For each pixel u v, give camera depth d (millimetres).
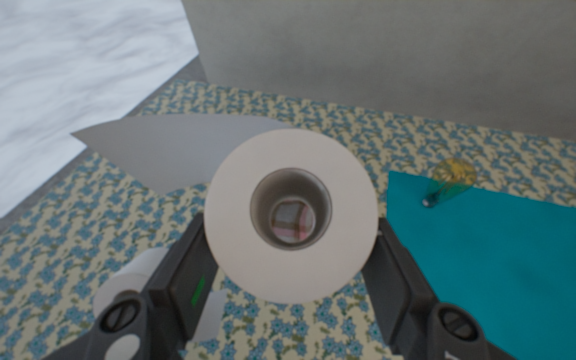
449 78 717
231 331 365
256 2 722
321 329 364
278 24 753
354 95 863
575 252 424
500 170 550
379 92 824
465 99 751
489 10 571
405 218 475
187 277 75
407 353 69
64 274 426
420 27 641
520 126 762
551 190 512
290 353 346
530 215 472
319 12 690
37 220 497
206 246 92
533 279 398
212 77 1009
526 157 573
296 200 488
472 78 698
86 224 488
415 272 73
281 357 344
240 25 794
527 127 757
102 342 55
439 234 452
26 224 491
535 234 447
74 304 394
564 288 388
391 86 793
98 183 555
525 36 587
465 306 375
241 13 762
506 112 742
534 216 470
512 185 522
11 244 464
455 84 725
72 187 549
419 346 65
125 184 551
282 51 819
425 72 726
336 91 874
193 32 871
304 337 358
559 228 453
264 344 354
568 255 421
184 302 74
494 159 571
